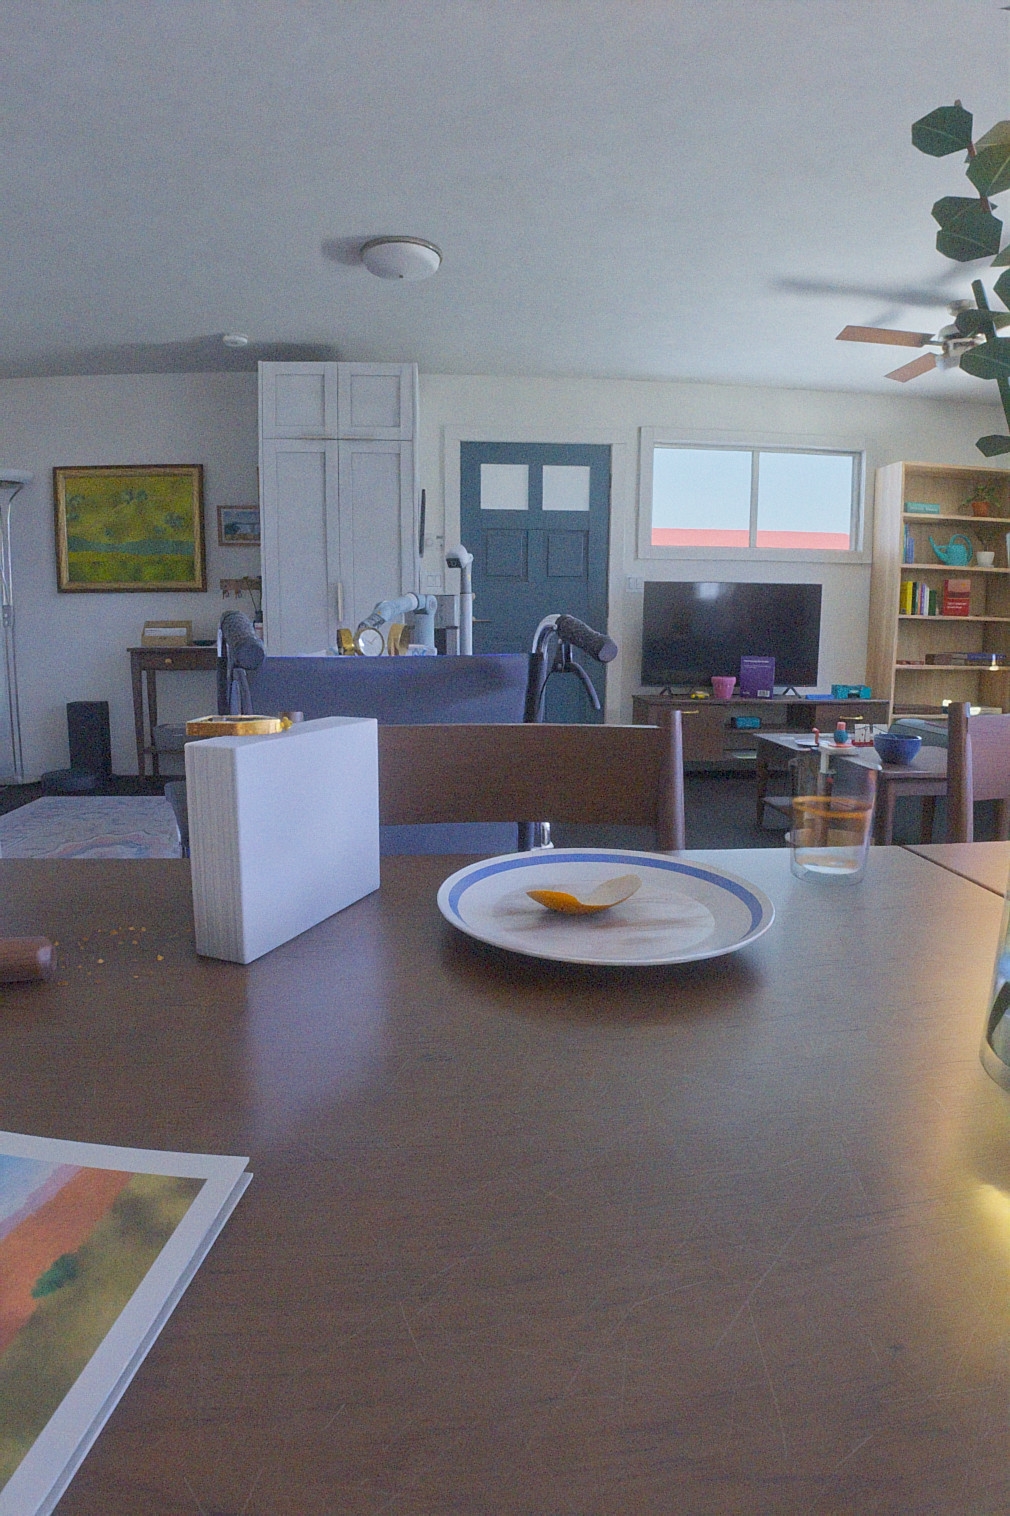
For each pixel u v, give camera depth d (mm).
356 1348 202
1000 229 333
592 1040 370
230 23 1757
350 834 542
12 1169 260
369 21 1783
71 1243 227
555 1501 159
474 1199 263
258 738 466
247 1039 367
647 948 460
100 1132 292
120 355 4287
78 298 3455
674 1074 341
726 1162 282
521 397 4836
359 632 2864
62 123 2116
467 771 809
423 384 4780
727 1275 228
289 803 477
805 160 2379
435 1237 245
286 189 2609
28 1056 342
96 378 4619
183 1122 301
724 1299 219
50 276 3195
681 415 4925
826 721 4844
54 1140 277
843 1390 185
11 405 4597
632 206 2742
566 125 2250
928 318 3648
